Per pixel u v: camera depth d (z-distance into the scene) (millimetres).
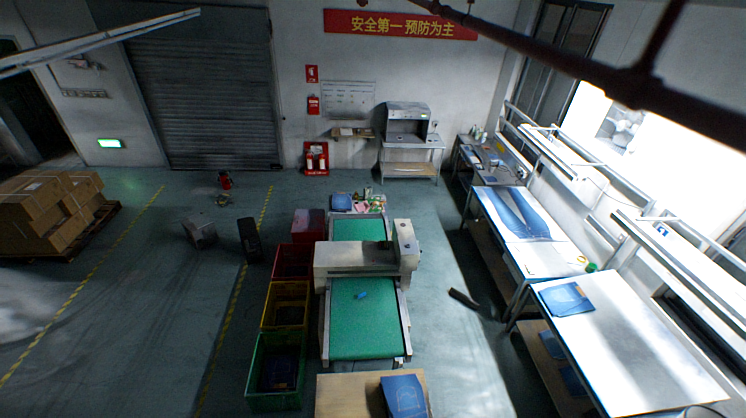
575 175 3030
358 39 4846
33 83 6494
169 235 4444
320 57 4954
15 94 6135
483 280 4133
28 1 4226
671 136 2569
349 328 2626
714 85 2270
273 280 3532
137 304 3538
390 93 5393
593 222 3312
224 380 2953
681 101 609
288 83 5150
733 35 2157
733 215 2204
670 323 2587
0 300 3474
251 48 4777
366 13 4624
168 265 4011
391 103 5330
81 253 4082
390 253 2975
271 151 5775
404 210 5253
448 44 4999
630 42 2929
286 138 5728
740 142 513
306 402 2847
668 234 2548
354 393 2225
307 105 5396
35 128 6530
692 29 2410
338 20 4648
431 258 4397
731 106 2171
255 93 5154
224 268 4028
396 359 2781
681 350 2395
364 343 2529
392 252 2987
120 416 2673
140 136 5474
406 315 2889
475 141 5700
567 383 2902
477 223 4766
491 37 1376
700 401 2138
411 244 2781
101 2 4065
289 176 5882
